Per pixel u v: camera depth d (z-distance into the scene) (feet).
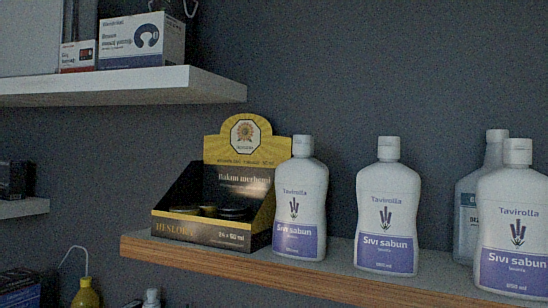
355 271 1.880
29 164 4.050
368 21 2.564
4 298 3.170
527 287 1.571
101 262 3.560
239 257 2.060
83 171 3.695
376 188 1.850
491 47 2.253
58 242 3.822
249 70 2.942
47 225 3.900
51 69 2.956
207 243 2.244
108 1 3.612
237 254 2.100
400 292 1.706
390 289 1.725
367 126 2.547
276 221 2.113
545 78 2.137
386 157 1.867
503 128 2.216
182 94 2.597
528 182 1.586
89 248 3.632
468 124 2.293
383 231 1.836
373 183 1.858
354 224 2.566
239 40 2.987
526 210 1.582
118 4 3.555
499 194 1.631
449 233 2.320
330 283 1.843
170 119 3.257
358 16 2.594
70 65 2.852
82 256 3.670
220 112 3.044
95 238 3.601
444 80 2.356
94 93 2.722
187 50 2.943
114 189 3.514
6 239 4.185
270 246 2.298
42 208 3.817
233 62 3.005
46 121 3.950
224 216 2.537
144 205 3.355
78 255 3.694
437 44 2.378
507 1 2.225
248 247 2.116
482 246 1.678
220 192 2.872
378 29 2.535
